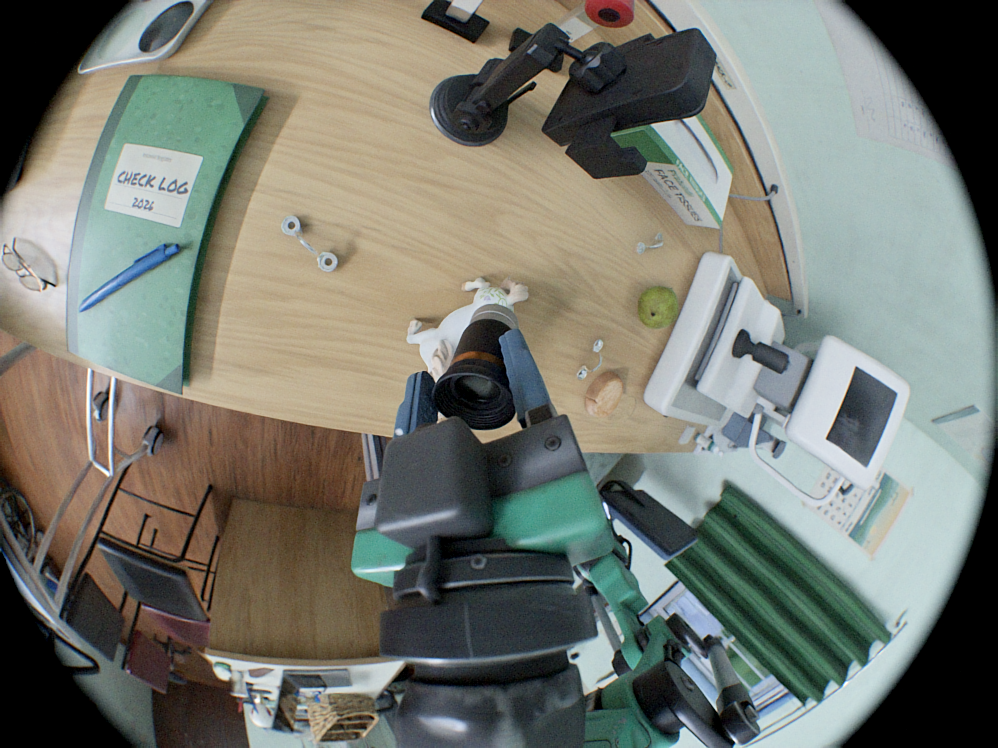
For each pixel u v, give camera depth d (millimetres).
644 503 1157
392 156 197
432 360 202
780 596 682
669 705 54
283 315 214
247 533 866
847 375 233
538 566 58
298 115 149
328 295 225
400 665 708
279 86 128
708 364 393
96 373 492
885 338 296
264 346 216
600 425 456
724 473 1194
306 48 118
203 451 842
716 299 365
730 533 975
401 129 188
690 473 1363
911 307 156
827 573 499
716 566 972
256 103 118
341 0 100
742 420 730
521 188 251
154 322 145
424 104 184
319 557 960
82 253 77
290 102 140
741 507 979
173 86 68
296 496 1108
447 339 211
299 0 83
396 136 190
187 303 157
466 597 51
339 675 581
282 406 243
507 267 281
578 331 353
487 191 241
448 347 207
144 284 129
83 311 95
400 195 214
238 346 205
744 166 274
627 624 227
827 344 267
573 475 68
